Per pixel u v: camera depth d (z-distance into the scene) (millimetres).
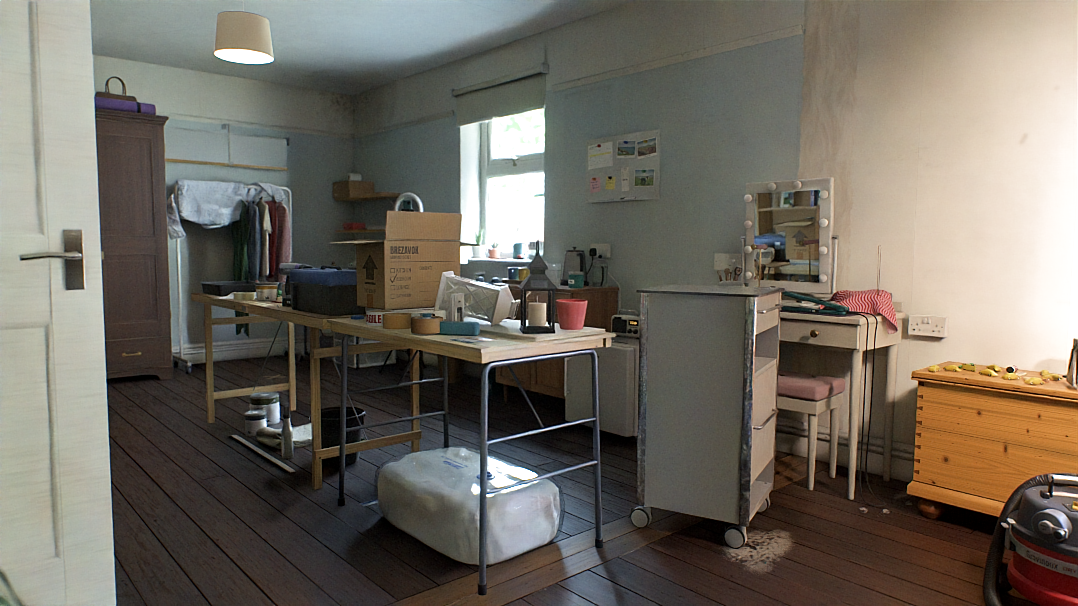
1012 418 2455
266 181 6341
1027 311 2745
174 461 3338
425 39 4959
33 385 1711
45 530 1747
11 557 1703
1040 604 1943
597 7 4269
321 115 6639
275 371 5693
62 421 1748
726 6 3684
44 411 1730
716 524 2624
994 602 1980
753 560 2323
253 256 5825
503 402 4626
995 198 2808
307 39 4976
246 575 2207
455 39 4954
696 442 2448
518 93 4946
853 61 3203
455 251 2849
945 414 2616
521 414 4303
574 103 4560
